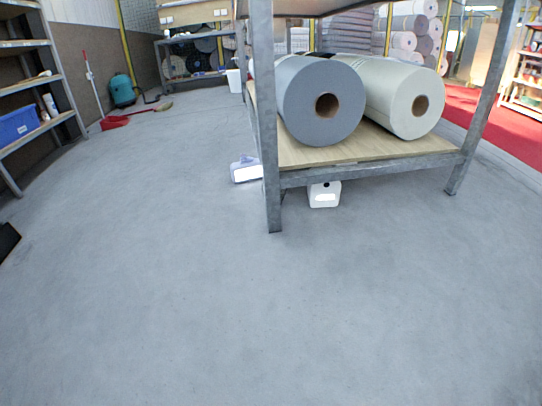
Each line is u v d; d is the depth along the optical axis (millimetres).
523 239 540
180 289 495
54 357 306
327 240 621
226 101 2083
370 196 778
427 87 597
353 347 378
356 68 811
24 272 475
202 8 2576
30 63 1095
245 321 435
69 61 1565
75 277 491
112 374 310
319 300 472
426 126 691
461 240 576
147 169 1006
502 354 298
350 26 3685
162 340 387
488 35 3141
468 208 694
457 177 709
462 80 4627
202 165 1005
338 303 463
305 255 581
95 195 838
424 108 658
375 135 743
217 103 2039
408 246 581
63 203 793
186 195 816
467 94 3150
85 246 592
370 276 514
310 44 3350
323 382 328
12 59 924
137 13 3244
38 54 1060
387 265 536
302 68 512
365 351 369
